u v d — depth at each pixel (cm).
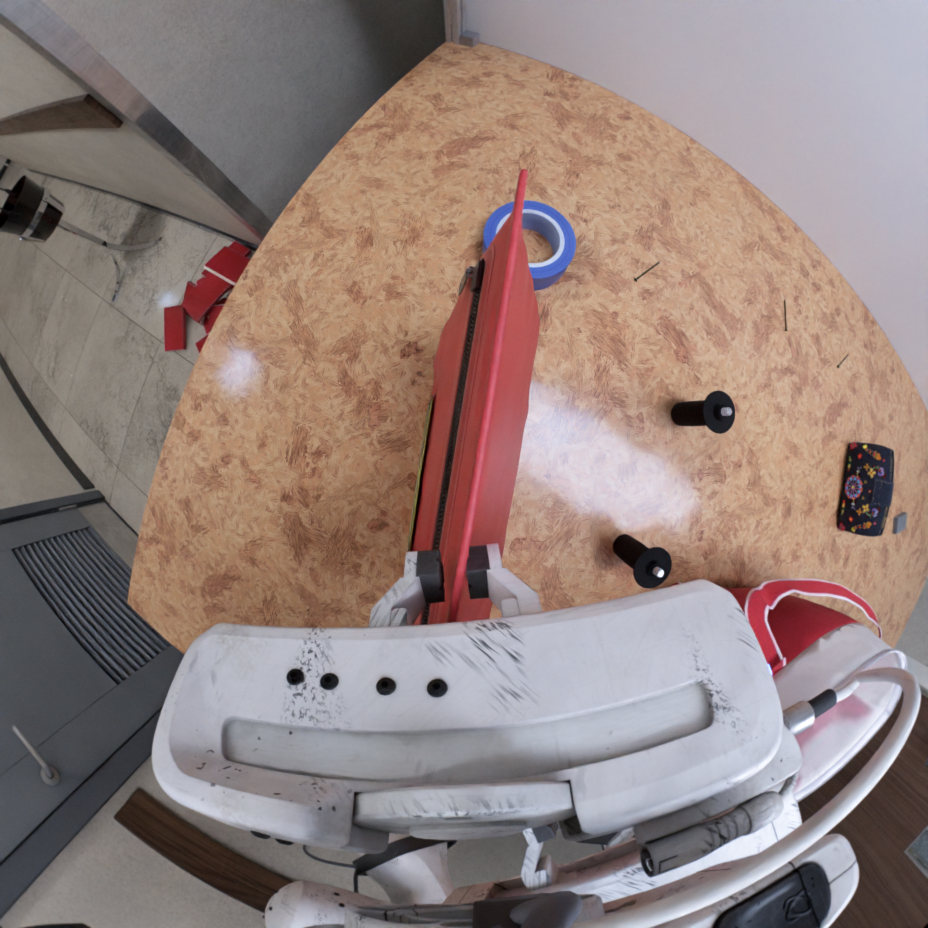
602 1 24.8
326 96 69.8
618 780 6.4
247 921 27.4
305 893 17.1
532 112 44.7
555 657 10.0
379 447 49.1
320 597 50.8
